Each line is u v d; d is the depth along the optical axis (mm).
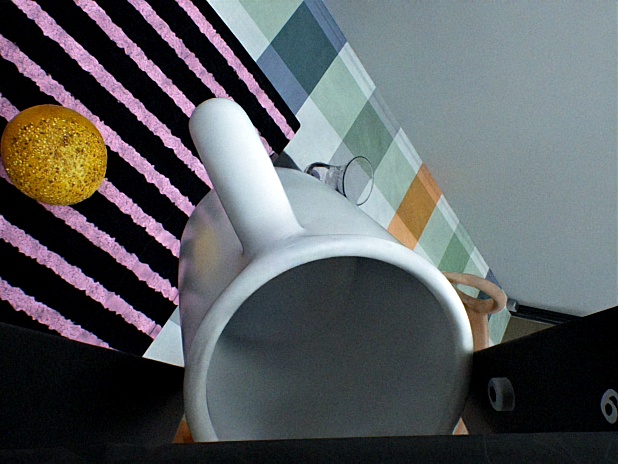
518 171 613
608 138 501
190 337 100
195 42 435
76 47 369
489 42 476
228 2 460
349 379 154
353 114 592
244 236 94
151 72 410
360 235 95
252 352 185
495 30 462
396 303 150
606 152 518
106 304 400
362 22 537
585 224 635
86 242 385
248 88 478
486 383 98
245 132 92
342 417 137
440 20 484
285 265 91
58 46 360
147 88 409
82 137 346
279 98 506
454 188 717
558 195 613
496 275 882
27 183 332
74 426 68
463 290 815
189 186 443
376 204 637
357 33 555
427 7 479
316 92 547
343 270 206
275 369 174
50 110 339
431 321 120
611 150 512
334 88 566
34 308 364
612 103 465
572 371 65
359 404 139
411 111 621
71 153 339
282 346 196
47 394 62
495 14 448
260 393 151
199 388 92
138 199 411
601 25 408
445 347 112
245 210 91
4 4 336
